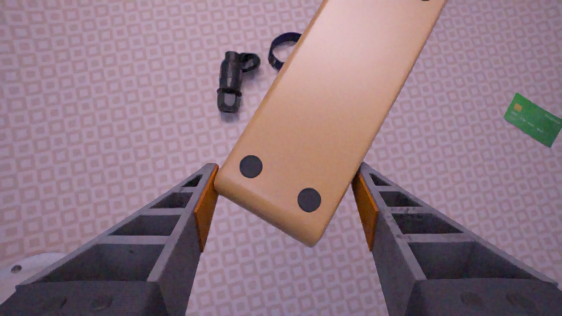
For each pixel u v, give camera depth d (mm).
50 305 68
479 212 444
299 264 403
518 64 502
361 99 125
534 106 488
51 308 68
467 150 461
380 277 102
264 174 120
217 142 422
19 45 419
